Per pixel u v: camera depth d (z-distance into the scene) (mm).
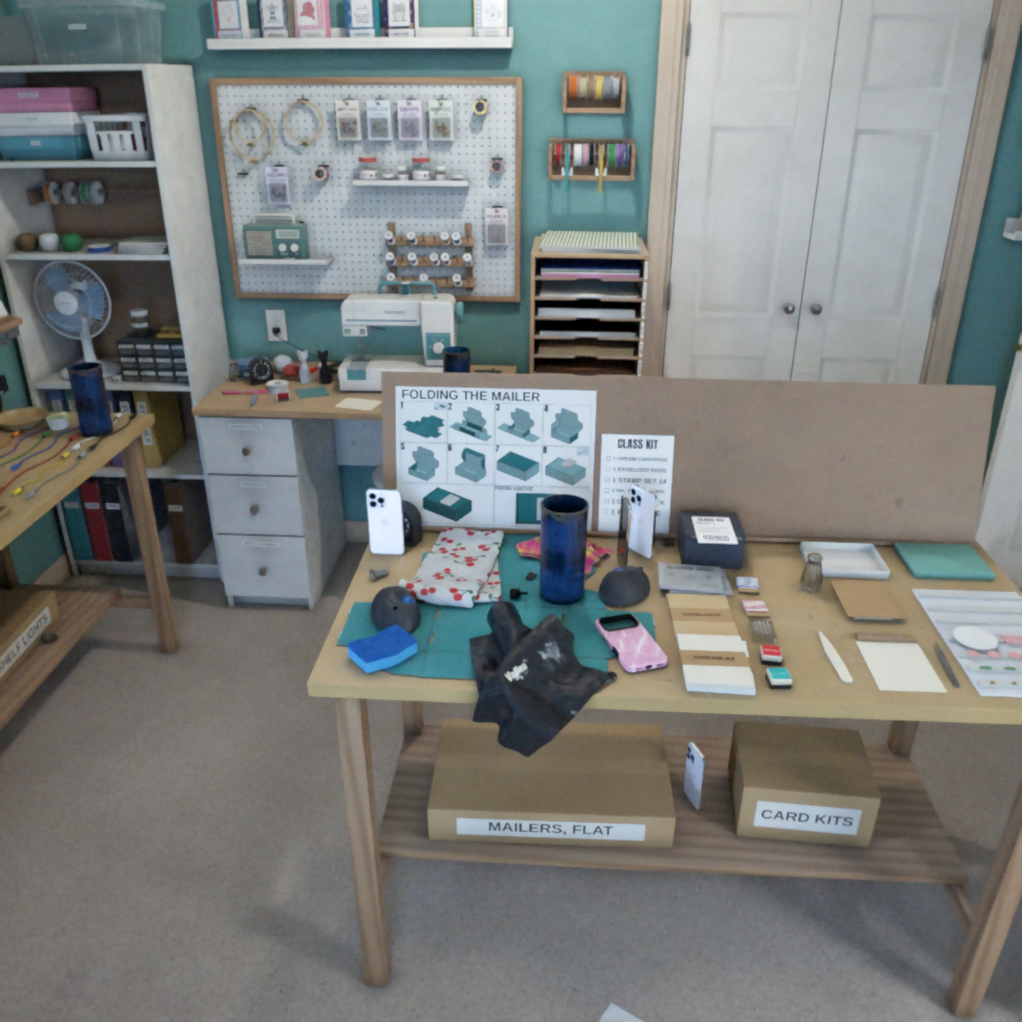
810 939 1927
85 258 2823
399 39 2733
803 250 3014
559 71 2825
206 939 1922
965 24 2691
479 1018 1762
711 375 3226
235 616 3099
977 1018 1755
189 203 2894
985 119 2791
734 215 2982
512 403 1861
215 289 3138
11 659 2420
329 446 3280
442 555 1818
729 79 2808
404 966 1867
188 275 2908
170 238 2775
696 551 1772
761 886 2057
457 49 2816
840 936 1933
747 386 1823
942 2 2670
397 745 2499
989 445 3268
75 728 2554
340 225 3053
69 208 3088
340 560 3465
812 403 1823
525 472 1894
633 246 2729
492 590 1691
